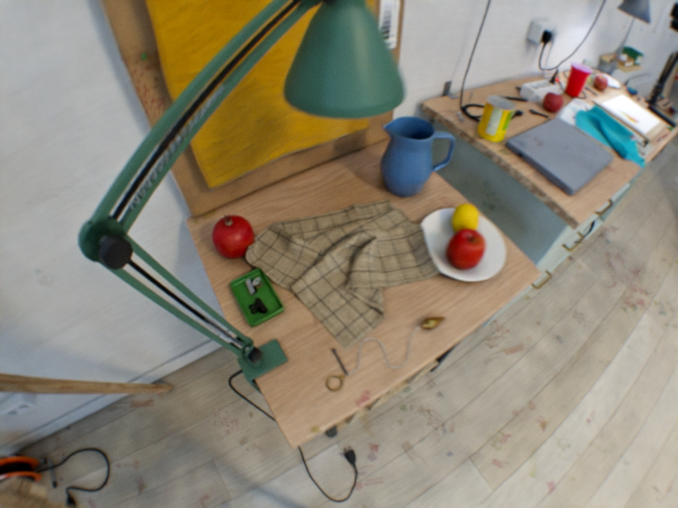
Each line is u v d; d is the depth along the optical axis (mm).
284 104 569
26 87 361
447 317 566
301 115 611
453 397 1171
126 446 1060
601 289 1408
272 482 1014
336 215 706
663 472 871
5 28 277
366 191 749
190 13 362
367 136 817
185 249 845
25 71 343
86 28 361
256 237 670
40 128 423
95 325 835
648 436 975
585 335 1276
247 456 1066
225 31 414
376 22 283
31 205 501
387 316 571
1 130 375
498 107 690
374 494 986
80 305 752
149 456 1046
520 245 896
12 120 379
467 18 732
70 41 359
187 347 1196
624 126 888
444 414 1136
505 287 597
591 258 1520
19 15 279
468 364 1242
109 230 192
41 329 714
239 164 617
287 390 501
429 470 1024
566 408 1103
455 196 738
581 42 989
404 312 575
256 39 218
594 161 712
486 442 1067
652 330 1255
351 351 537
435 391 1189
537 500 917
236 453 1071
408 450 1069
